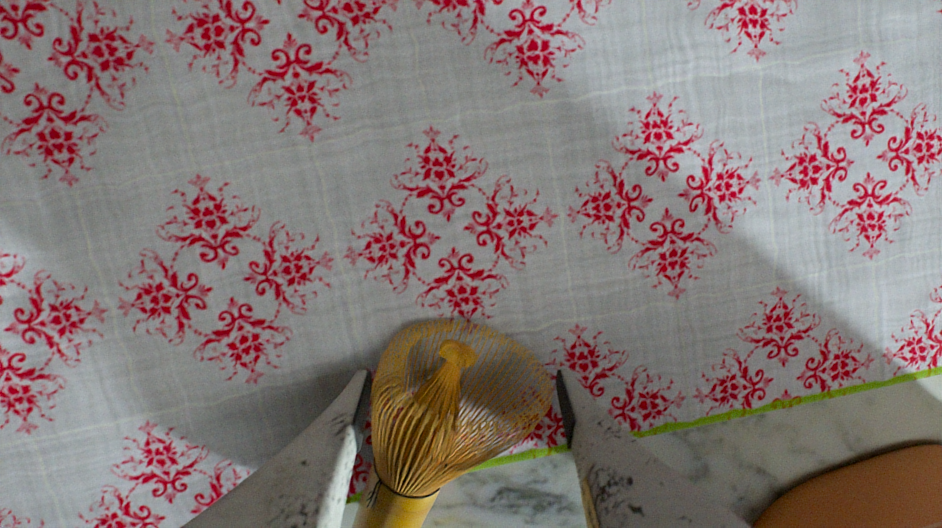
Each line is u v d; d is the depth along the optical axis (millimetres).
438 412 162
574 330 199
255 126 175
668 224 196
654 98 188
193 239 179
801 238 201
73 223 175
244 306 186
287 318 187
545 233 192
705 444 213
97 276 178
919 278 209
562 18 180
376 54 177
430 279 190
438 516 207
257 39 171
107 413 187
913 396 218
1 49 166
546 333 198
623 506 116
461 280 191
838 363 211
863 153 198
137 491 192
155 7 168
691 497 119
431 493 174
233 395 189
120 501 193
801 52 190
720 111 191
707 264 199
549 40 181
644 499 118
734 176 195
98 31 166
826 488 208
